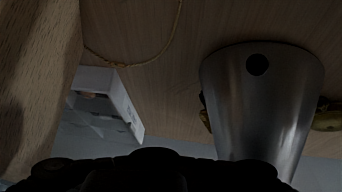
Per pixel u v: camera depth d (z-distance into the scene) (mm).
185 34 176
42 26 108
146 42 191
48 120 149
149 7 158
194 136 378
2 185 400
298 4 136
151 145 426
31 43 101
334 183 399
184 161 94
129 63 221
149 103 292
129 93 276
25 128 114
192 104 277
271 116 158
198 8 152
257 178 84
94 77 227
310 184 399
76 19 159
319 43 160
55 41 130
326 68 183
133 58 213
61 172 85
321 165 412
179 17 162
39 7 99
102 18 173
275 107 159
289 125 158
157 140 429
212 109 186
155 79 240
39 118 132
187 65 211
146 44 193
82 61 230
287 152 157
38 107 127
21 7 84
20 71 96
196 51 192
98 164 90
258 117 160
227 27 163
